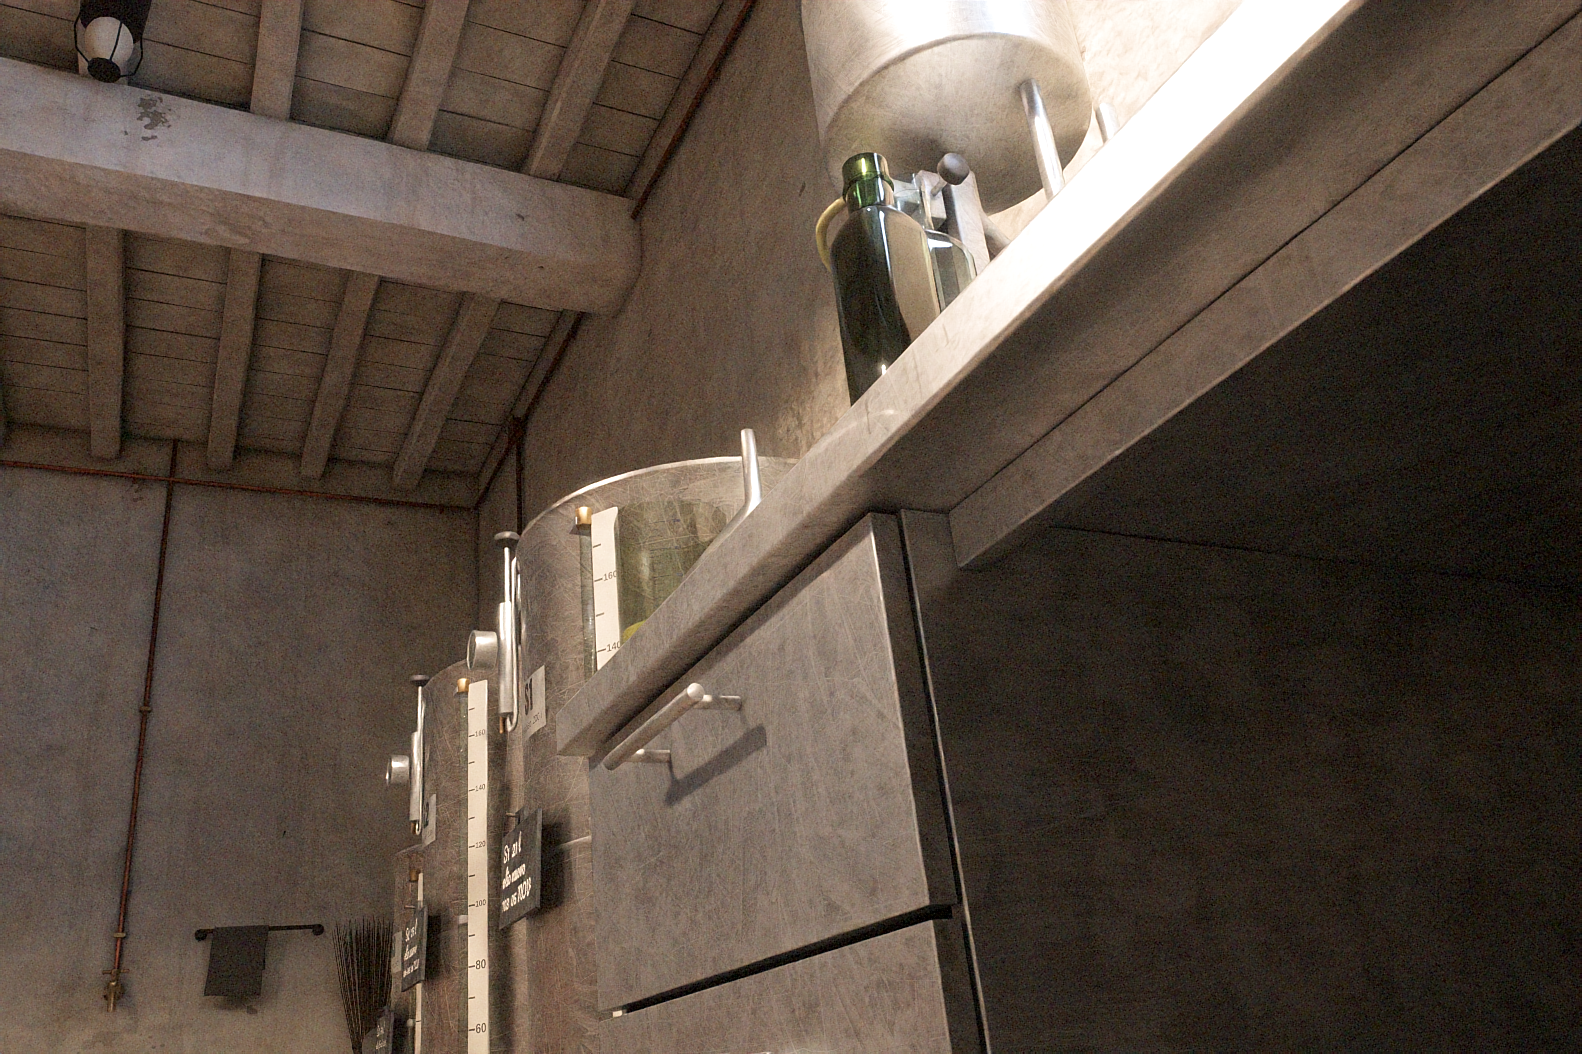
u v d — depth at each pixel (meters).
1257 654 0.762
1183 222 0.476
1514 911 0.766
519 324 3.969
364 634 4.390
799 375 2.328
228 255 3.514
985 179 1.351
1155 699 0.708
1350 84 0.416
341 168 2.948
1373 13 0.388
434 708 2.090
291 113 3.058
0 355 3.819
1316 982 0.672
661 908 0.892
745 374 2.561
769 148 2.562
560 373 3.884
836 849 0.673
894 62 1.250
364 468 4.655
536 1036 1.376
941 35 1.235
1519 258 0.523
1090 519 0.729
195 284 3.611
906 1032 0.595
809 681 0.720
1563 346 0.598
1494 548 0.849
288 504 4.467
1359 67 0.409
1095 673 0.696
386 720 4.297
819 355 2.261
